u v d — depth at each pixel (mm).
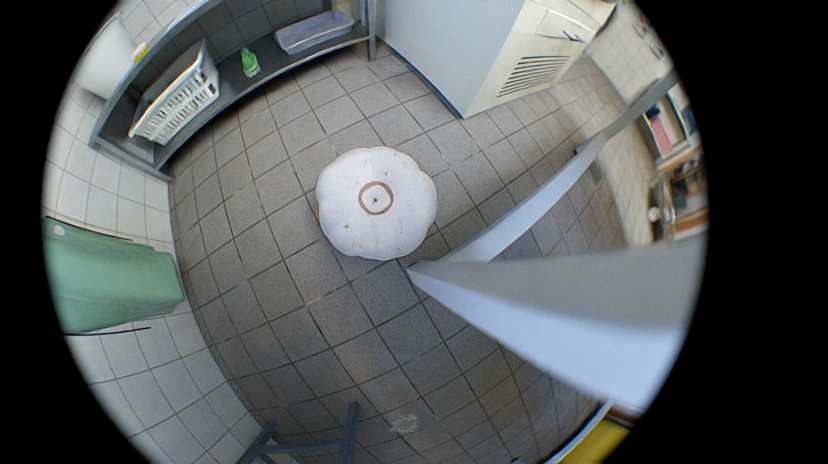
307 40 548
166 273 369
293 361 495
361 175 451
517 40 299
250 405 440
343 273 555
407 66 727
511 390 442
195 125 531
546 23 230
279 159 635
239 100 714
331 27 621
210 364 444
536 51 358
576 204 584
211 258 564
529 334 78
